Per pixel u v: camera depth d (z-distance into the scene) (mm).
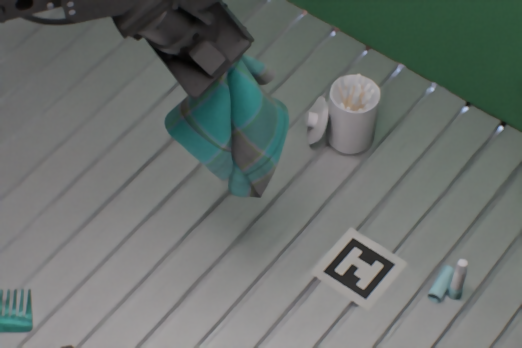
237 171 1523
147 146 1797
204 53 1309
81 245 1696
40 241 1698
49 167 1772
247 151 1498
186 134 1474
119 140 1813
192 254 1692
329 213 1736
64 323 1625
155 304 1645
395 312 1646
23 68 1878
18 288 1659
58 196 1748
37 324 1624
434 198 1755
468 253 1703
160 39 1279
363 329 1630
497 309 1652
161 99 1856
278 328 1642
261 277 1687
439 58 1836
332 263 1688
